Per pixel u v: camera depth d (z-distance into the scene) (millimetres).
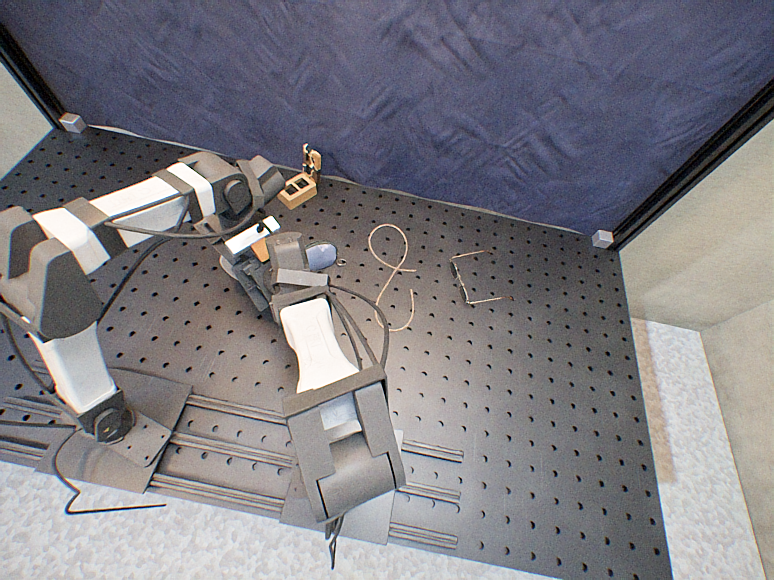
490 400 824
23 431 694
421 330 888
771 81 673
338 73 828
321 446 328
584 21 660
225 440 725
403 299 924
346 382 340
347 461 343
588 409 840
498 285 978
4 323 448
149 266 889
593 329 945
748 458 1496
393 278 951
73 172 1000
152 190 462
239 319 850
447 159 968
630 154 864
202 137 1057
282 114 942
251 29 776
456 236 1043
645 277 1558
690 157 830
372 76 809
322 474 328
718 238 1302
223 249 696
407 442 742
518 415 815
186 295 864
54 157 1018
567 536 711
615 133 826
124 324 814
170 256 909
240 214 591
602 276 1032
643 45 670
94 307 442
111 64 903
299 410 321
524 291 978
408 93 835
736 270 1424
